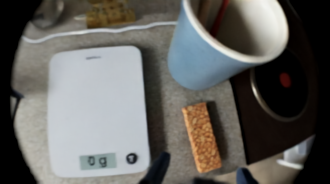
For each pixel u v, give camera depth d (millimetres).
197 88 242
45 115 224
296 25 340
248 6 164
